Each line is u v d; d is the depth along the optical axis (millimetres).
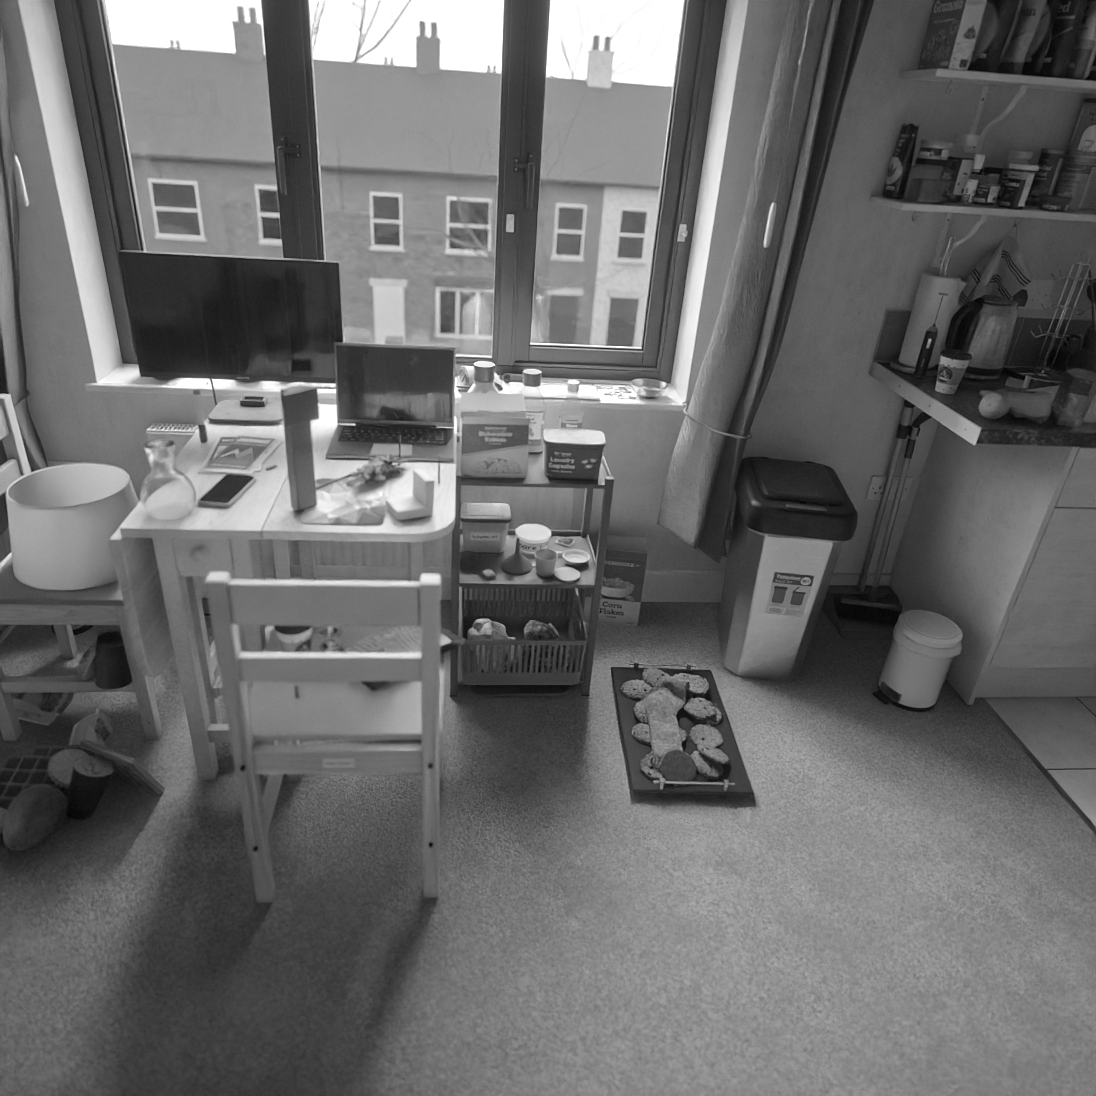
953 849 2011
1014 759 2318
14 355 2241
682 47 2303
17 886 1754
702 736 2255
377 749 1582
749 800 2113
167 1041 1491
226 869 1826
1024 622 2383
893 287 2469
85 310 2324
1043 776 2263
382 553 2666
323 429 2192
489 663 2396
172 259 2019
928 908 1853
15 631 2549
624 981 1651
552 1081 1473
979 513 2481
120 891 1760
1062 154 2235
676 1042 1549
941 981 1695
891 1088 1499
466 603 2855
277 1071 1458
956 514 2595
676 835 1994
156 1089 1419
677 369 2691
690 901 1829
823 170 2126
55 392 2415
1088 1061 1567
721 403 2447
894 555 2951
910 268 2445
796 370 2573
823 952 1737
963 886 1914
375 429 2182
